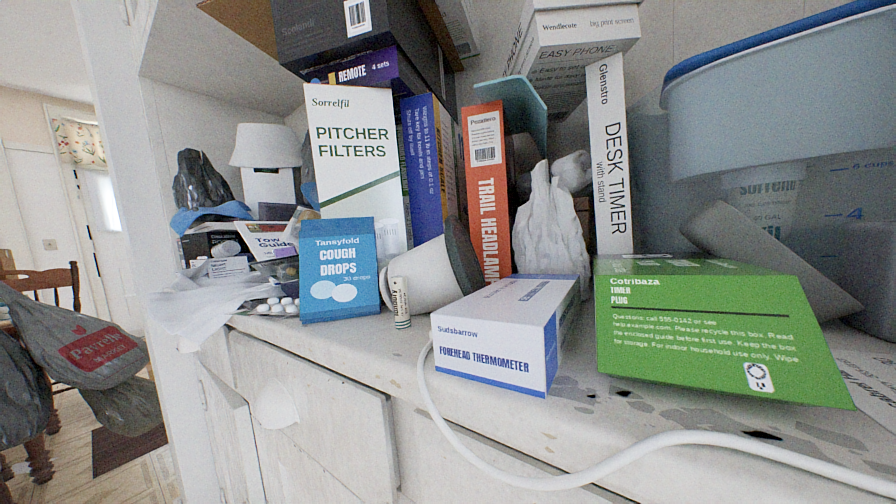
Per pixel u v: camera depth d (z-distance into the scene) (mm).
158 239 682
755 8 287
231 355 446
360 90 297
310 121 288
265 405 292
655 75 342
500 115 296
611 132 266
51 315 957
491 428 130
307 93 285
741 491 79
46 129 2620
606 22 237
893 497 70
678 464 88
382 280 262
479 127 304
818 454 85
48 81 2426
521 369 128
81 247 2774
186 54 585
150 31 519
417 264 245
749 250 179
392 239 321
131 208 645
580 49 244
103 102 612
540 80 282
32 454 1120
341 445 242
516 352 128
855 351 143
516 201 387
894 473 78
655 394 121
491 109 298
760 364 103
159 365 683
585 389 129
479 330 137
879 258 153
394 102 337
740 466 83
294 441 372
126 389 1087
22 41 1976
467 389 138
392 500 218
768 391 99
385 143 309
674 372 112
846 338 160
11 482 1159
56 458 1283
